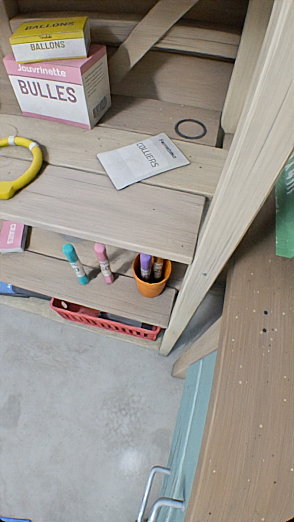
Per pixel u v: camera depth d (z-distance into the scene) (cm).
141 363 109.4
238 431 26.7
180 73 48.5
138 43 40.6
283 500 22.8
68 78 37.4
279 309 33.5
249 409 27.8
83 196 37.4
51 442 94.0
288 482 23.8
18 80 40.5
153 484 87.5
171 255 33.2
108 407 100.9
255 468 24.8
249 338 31.7
